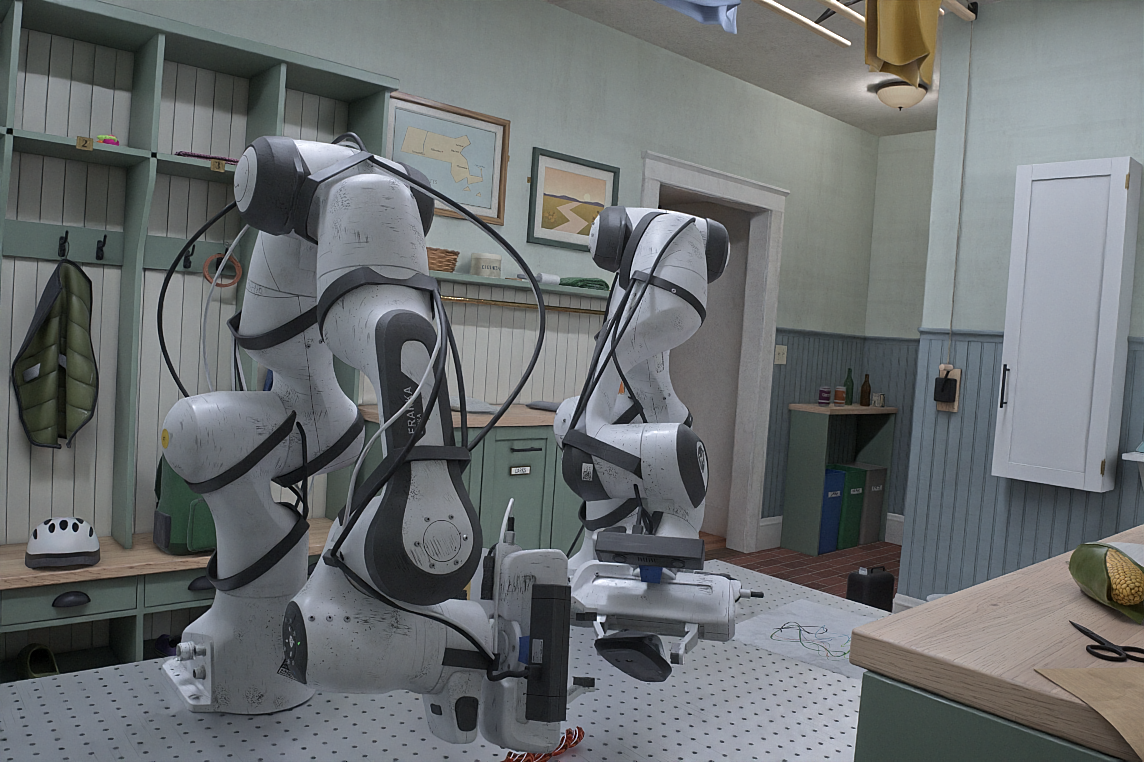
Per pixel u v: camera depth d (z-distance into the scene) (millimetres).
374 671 731
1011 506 3355
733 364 5461
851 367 5731
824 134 5325
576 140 3996
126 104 2712
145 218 2568
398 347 749
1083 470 3022
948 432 3557
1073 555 953
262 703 1018
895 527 5596
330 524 3187
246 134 2970
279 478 1049
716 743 1026
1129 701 629
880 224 5741
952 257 3562
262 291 973
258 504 1006
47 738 907
